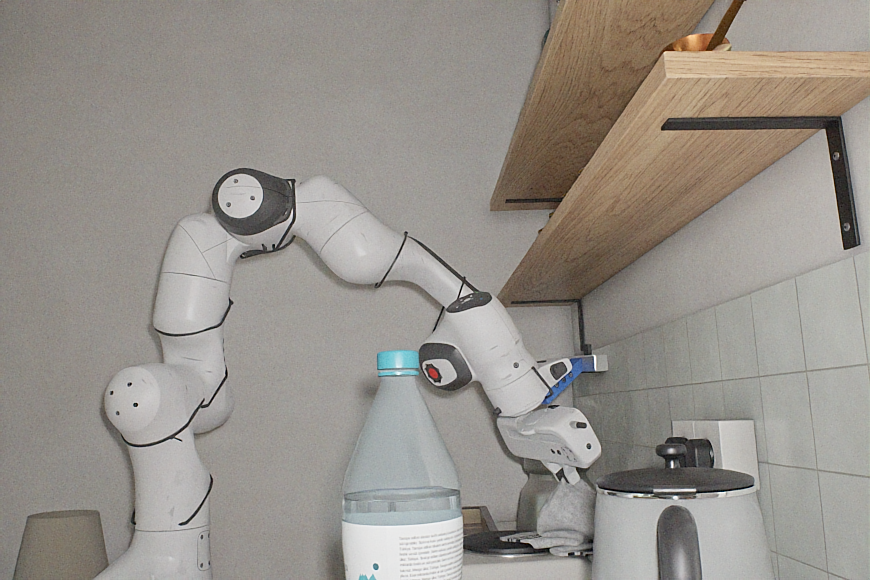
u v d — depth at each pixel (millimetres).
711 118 630
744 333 825
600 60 1039
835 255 657
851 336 617
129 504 1687
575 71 1071
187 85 1879
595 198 869
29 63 1881
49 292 1773
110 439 1713
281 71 1892
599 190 837
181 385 1005
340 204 1060
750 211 825
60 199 1816
